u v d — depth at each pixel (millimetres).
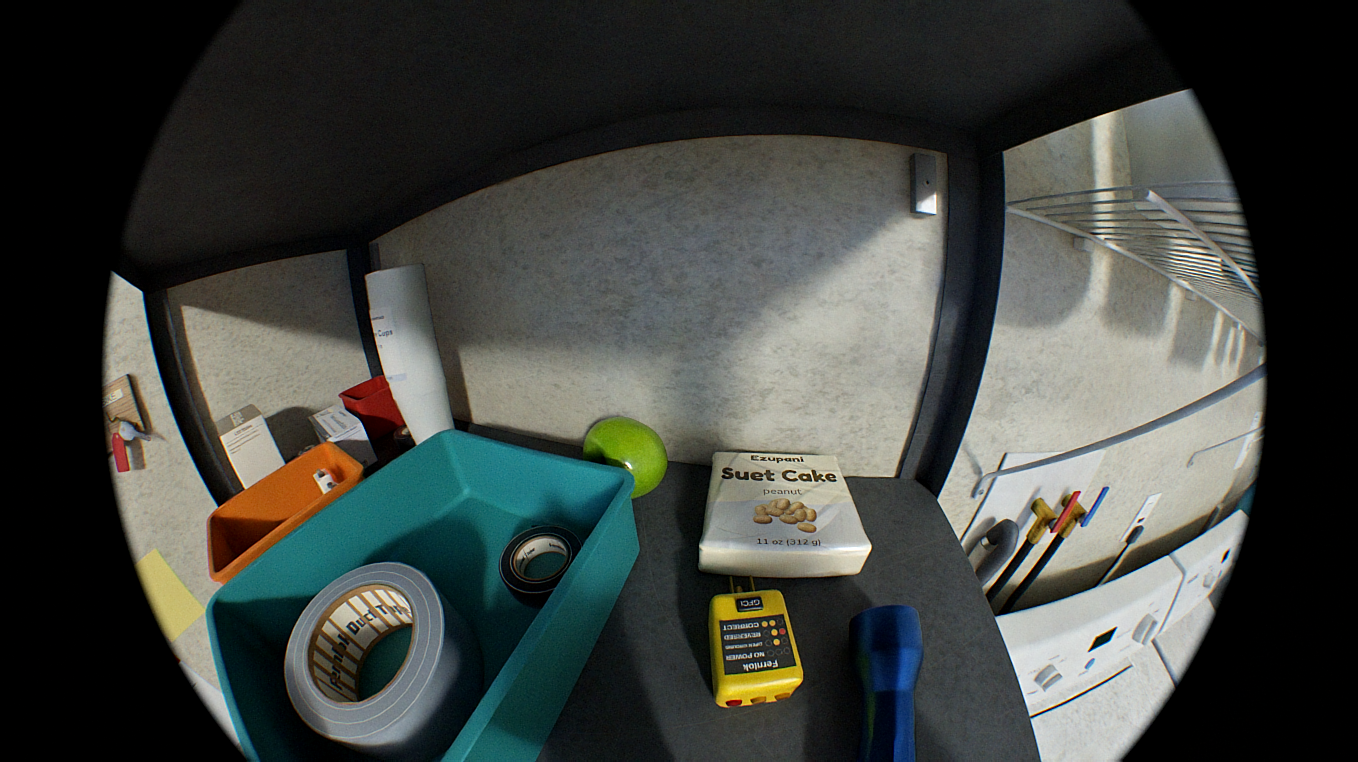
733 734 93
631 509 193
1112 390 165
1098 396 175
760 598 139
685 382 303
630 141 226
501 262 309
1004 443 233
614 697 112
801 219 227
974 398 198
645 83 161
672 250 262
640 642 147
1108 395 168
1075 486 207
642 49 122
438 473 229
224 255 124
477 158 239
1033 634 160
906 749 54
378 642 101
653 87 167
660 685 121
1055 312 177
